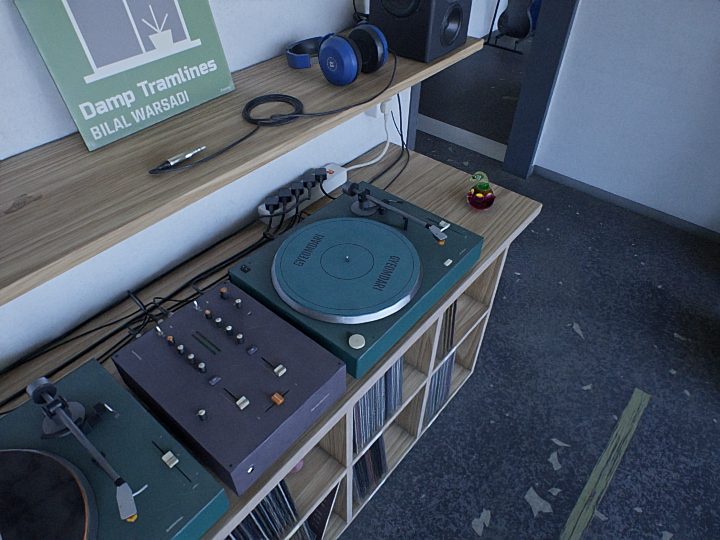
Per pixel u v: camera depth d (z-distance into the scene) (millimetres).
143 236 1087
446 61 1139
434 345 1350
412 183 1466
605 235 2684
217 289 1013
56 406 765
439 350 1448
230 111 934
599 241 2647
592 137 2776
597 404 1929
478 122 3616
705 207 2589
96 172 778
